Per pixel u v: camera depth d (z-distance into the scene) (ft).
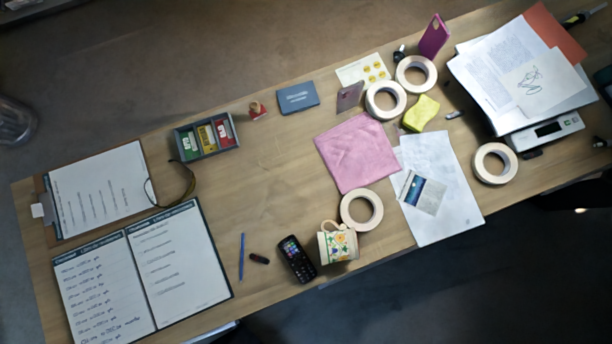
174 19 6.552
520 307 5.509
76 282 2.752
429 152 2.978
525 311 5.497
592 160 2.966
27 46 6.462
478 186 2.928
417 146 2.991
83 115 6.188
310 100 3.035
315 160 2.981
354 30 6.482
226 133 3.010
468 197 2.903
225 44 6.443
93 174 2.954
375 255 2.823
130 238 2.817
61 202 2.909
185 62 6.377
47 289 2.788
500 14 3.244
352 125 3.029
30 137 6.108
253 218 2.888
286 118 3.058
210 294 2.728
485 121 2.949
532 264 5.636
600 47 3.171
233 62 6.371
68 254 2.795
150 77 6.323
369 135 3.002
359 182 2.899
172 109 6.199
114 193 2.920
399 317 5.491
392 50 3.179
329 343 5.423
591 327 5.444
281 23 6.521
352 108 3.072
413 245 2.839
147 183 2.935
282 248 2.781
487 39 2.928
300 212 2.895
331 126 3.040
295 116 3.061
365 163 2.954
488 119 2.844
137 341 2.707
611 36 3.192
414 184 2.924
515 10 3.251
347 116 3.057
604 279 5.583
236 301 2.760
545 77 2.871
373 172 2.936
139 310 2.708
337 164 2.953
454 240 5.719
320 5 6.590
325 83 3.120
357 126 3.023
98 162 2.974
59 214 2.889
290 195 2.924
